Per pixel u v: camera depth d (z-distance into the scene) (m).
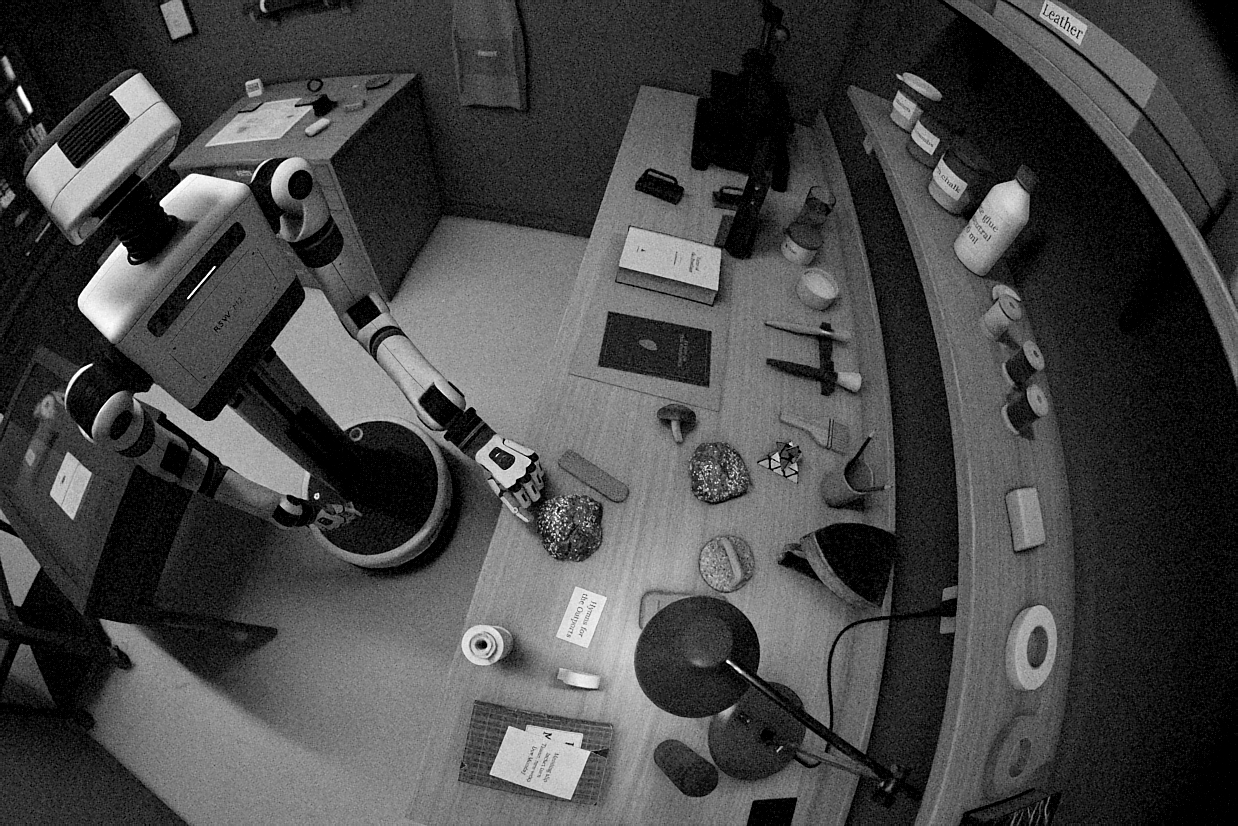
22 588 1.334
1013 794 0.158
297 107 1.617
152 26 1.415
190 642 1.387
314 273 0.770
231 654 1.387
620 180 1.226
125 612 0.735
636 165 1.263
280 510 0.923
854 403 0.894
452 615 1.518
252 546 1.606
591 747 0.585
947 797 0.190
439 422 0.738
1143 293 0.192
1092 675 0.178
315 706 1.327
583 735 0.595
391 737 1.294
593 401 0.901
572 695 0.652
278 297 0.675
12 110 0.888
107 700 1.174
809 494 0.804
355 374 1.981
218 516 1.657
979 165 0.429
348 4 1.399
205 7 1.369
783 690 0.618
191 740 1.178
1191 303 0.126
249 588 1.523
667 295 1.021
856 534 0.608
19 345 1.323
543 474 0.776
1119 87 0.104
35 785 0.456
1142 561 0.166
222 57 1.661
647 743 0.609
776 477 0.822
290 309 0.716
